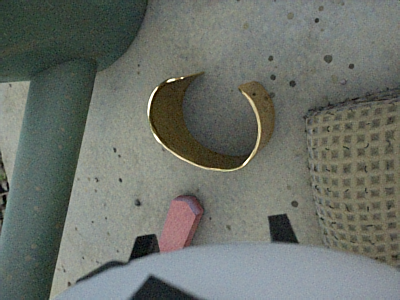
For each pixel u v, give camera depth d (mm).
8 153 336
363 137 137
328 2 158
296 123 179
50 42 171
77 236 305
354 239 146
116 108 244
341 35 158
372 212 138
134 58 225
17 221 161
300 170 184
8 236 159
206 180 218
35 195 166
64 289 338
